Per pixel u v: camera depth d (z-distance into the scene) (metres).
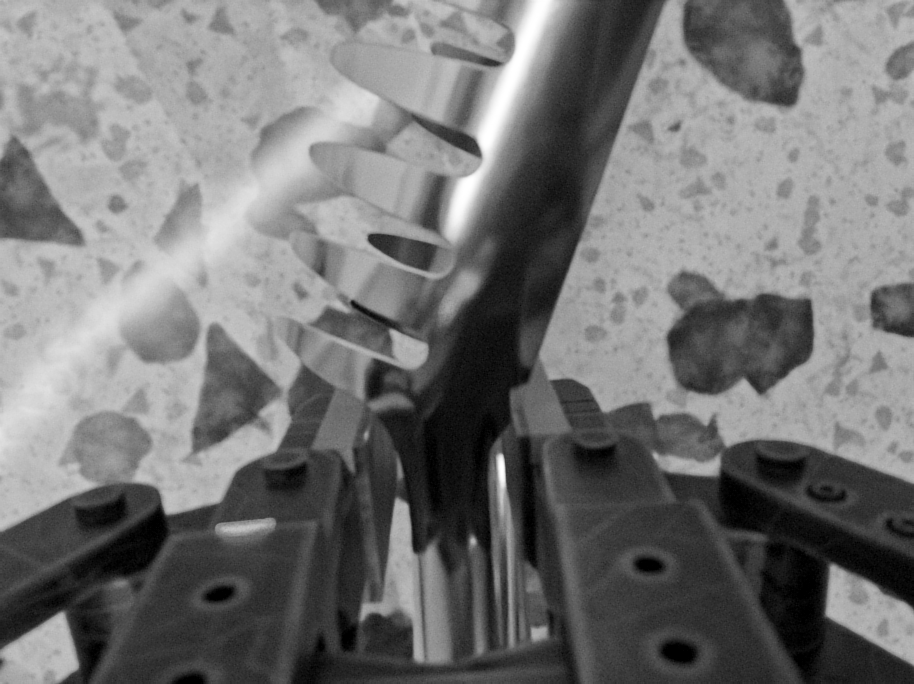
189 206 0.141
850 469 0.073
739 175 0.152
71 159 0.138
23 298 0.139
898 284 0.158
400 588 0.150
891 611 0.163
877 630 0.163
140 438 0.143
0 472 0.140
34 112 0.136
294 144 0.142
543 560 0.085
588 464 0.078
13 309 0.138
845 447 0.159
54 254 0.139
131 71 0.138
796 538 0.069
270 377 0.145
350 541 0.084
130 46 0.137
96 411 0.141
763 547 0.073
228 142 0.141
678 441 0.155
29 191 0.137
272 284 0.143
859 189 0.155
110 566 0.070
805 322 0.156
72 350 0.140
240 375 0.144
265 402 0.145
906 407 0.160
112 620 0.073
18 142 0.137
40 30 0.136
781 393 0.156
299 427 0.107
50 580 0.065
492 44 0.145
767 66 0.151
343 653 0.055
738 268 0.153
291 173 0.142
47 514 0.075
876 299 0.157
